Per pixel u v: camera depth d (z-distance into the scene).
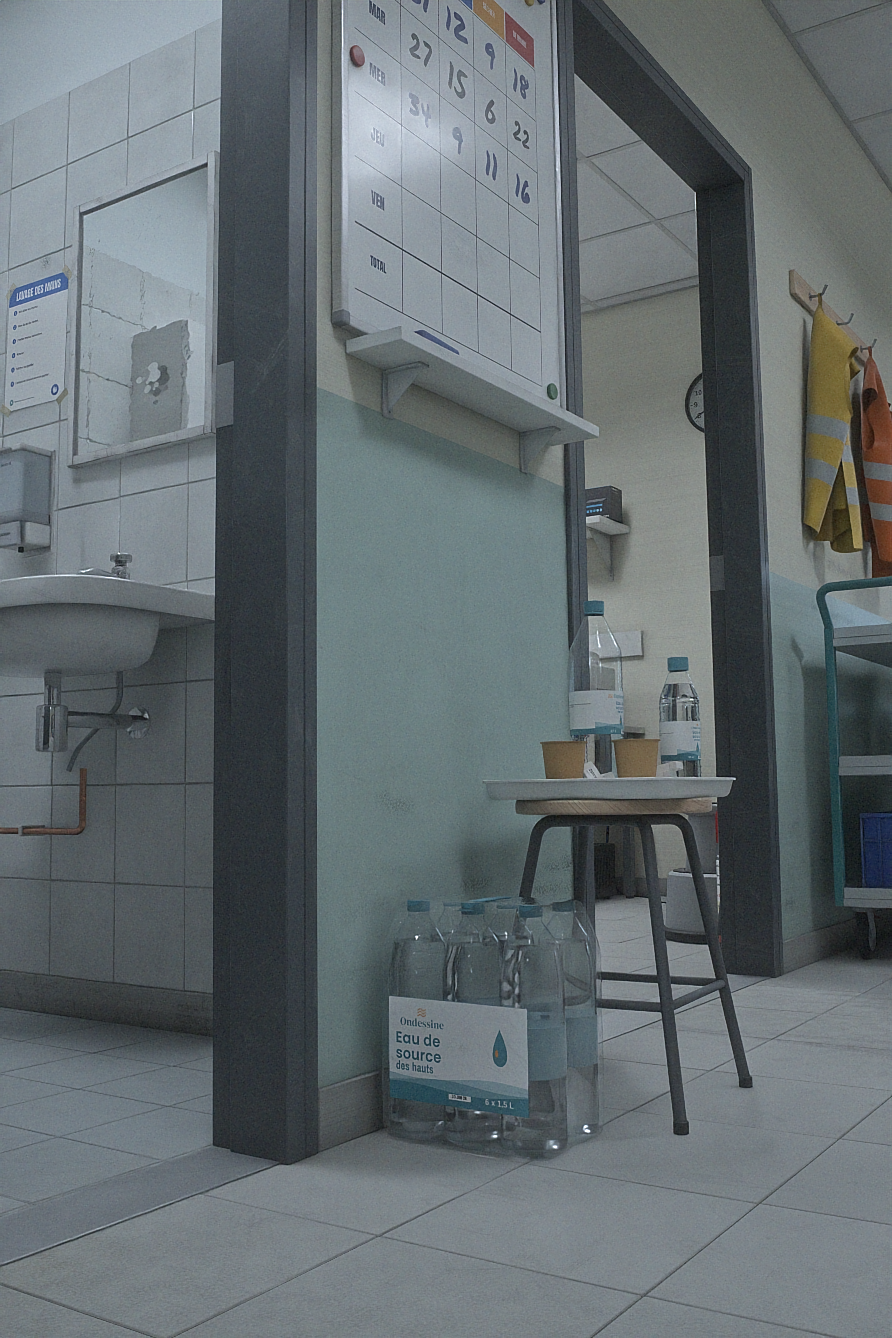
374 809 1.772
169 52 2.694
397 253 1.886
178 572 2.548
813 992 2.827
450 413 2.009
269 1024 1.589
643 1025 2.449
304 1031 1.602
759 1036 2.335
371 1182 1.486
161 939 2.495
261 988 1.601
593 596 5.761
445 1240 1.288
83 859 2.640
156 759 2.542
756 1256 1.228
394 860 1.803
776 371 3.398
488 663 2.053
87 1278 1.190
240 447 1.696
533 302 2.235
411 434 1.911
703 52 3.103
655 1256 1.235
